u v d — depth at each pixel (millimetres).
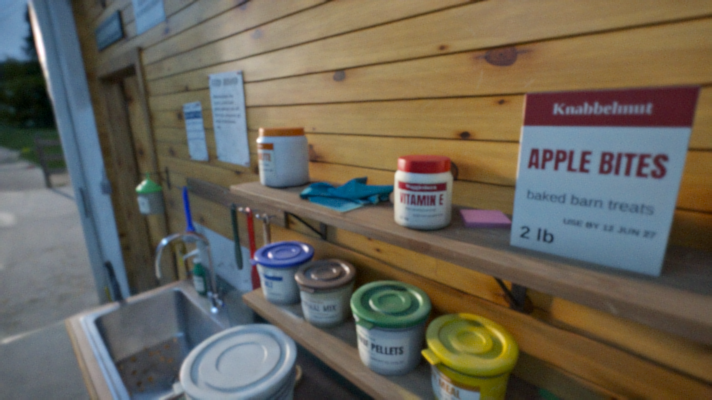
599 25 518
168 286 1840
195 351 931
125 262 3204
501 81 631
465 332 665
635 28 498
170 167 2000
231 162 1437
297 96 1055
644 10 481
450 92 705
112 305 1665
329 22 903
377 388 694
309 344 834
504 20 608
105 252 3075
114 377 1202
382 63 815
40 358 2616
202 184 1661
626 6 493
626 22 496
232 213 1384
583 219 445
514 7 593
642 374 565
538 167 465
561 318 637
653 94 378
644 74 493
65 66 2685
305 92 1025
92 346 1365
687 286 386
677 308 344
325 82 956
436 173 556
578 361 631
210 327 1578
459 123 704
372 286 819
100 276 3254
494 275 463
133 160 3012
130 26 2018
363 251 981
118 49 2274
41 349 2718
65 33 2636
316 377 1188
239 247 1417
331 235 1069
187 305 1765
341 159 971
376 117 853
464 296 775
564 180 449
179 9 1516
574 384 644
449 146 729
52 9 2583
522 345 701
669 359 536
